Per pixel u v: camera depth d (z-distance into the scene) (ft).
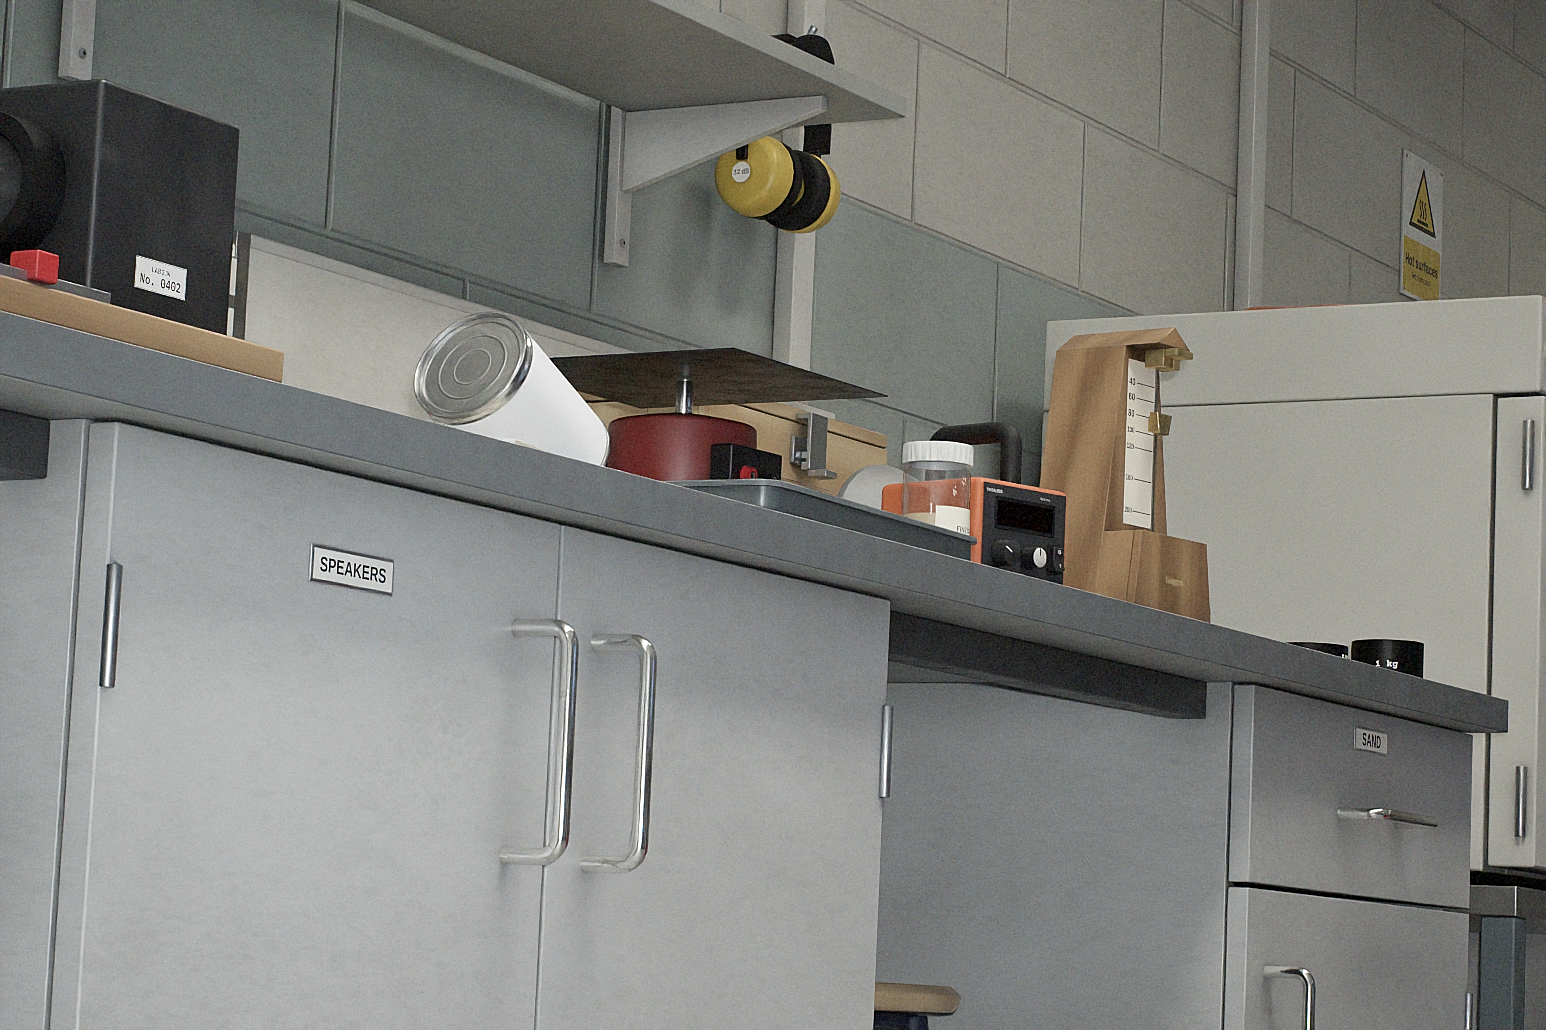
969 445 9.129
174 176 6.612
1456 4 18.465
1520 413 13.203
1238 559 13.638
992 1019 10.526
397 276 11.082
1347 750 10.825
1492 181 18.828
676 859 7.793
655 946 7.717
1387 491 13.397
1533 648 13.074
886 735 8.525
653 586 7.744
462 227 11.365
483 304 11.448
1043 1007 10.456
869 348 13.451
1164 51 15.606
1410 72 17.928
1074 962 10.429
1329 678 10.452
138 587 6.386
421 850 7.047
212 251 6.695
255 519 6.656
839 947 8.349
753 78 11.520
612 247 11.963
